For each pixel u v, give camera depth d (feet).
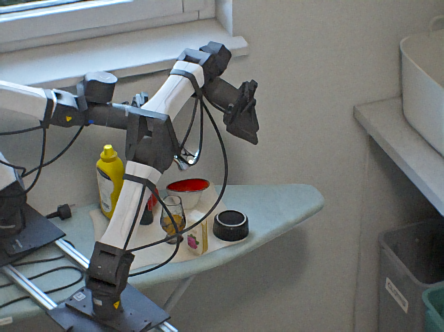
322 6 9.619
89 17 9.278
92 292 7.714
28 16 9.094
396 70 10.269
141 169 7.728
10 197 8.184
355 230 11.155
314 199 9.171
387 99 10.382
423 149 9.644
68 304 7.903
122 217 7.674
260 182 10.405
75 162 9.577
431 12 10.060
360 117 10.209
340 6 9.684
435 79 10.263
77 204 9.814
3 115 9.096
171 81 7.938
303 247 11.029
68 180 9.649
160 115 7.655
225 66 8.308
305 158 10.442
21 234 8.609
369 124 10.048
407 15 9.984
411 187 11.017
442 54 10.170
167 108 7.746
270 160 10.309
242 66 9.656
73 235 8.792
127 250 7.573
